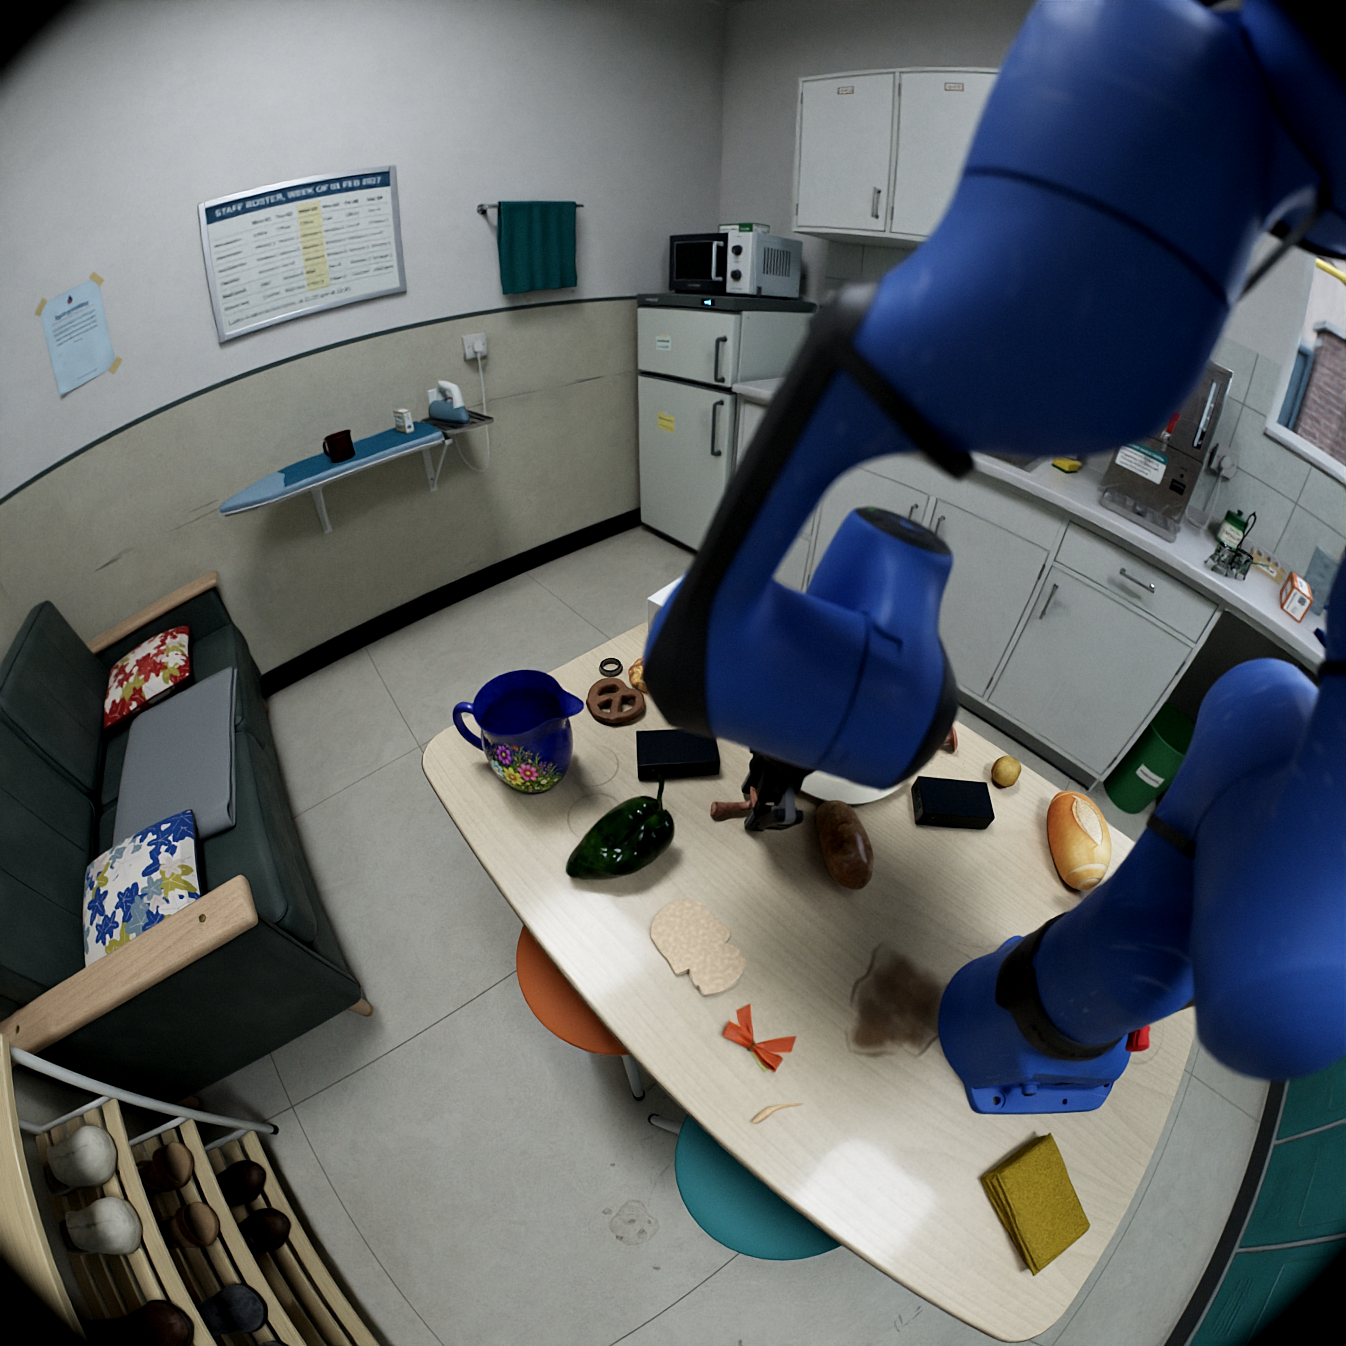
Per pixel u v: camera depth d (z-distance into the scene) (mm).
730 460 1986
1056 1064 249
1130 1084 268
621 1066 884
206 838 770
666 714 279
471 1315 412
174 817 714
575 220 1481
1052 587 1221
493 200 1310
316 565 1619
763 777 468
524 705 584
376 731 1578
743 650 252
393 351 1424
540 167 1323
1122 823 1266
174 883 604
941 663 263
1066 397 115
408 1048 862
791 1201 258
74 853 576
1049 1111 270
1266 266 66
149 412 932
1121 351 96
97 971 389
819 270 1755
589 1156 727
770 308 1678
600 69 1148
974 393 131
